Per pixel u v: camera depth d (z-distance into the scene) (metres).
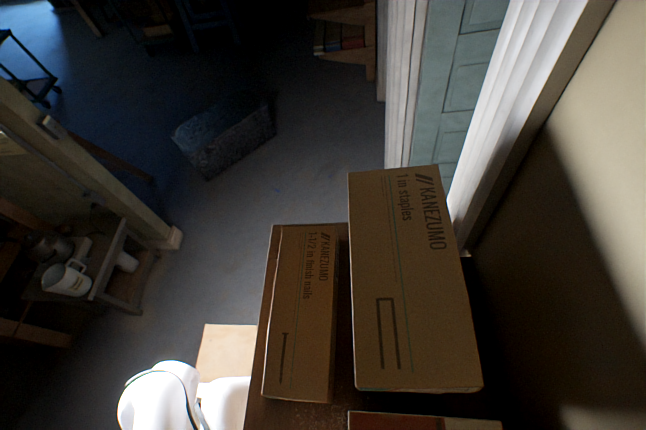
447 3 1.102
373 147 2.726
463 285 0.239
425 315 0.234
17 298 2.047
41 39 5.086
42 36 5.138
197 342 2.121
